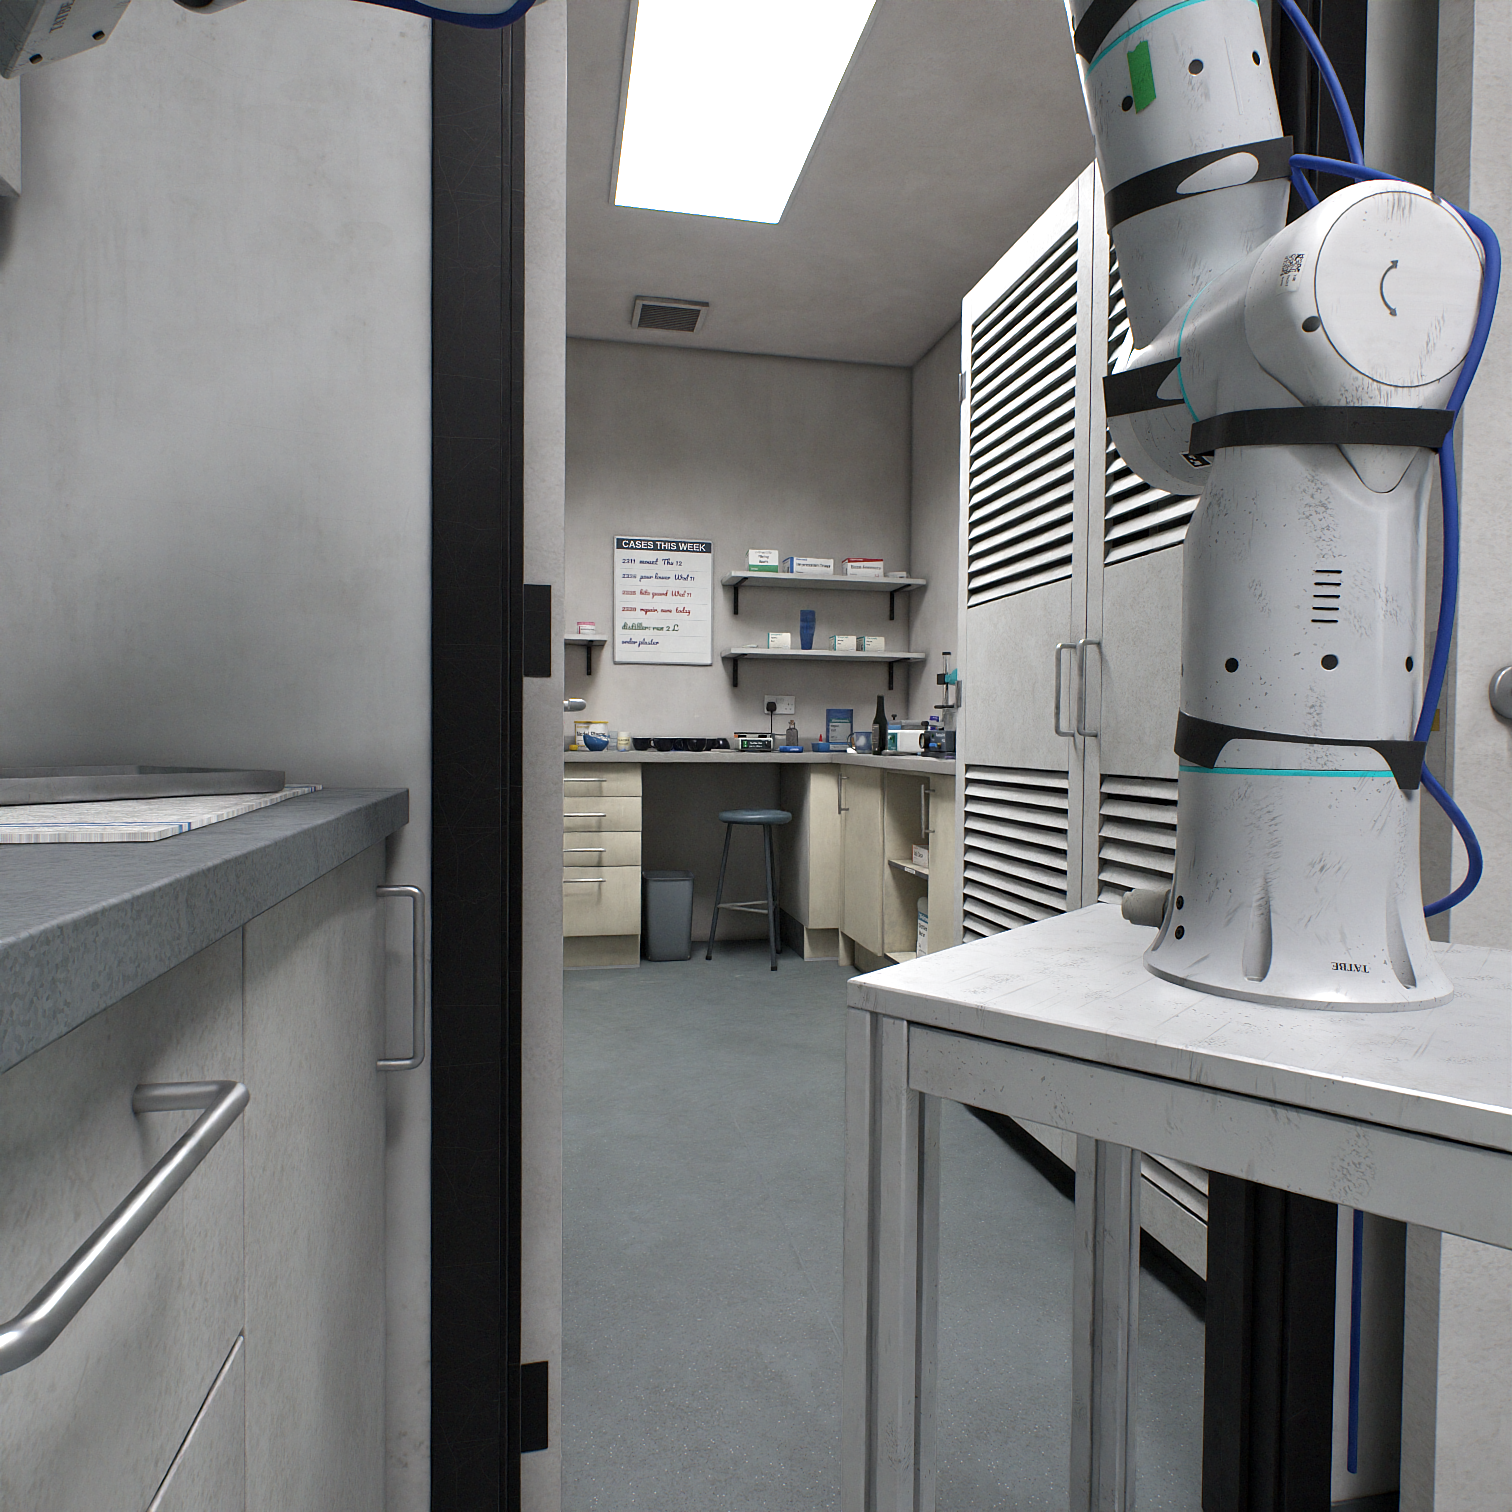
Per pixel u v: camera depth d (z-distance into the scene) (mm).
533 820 1086
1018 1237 1975
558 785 1091
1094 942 684
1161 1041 462
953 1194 2158
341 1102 722
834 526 4874
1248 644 548
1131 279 643
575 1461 1355
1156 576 1798
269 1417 539
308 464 906
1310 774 532
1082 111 2905
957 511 4372
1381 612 527
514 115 975
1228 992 540
